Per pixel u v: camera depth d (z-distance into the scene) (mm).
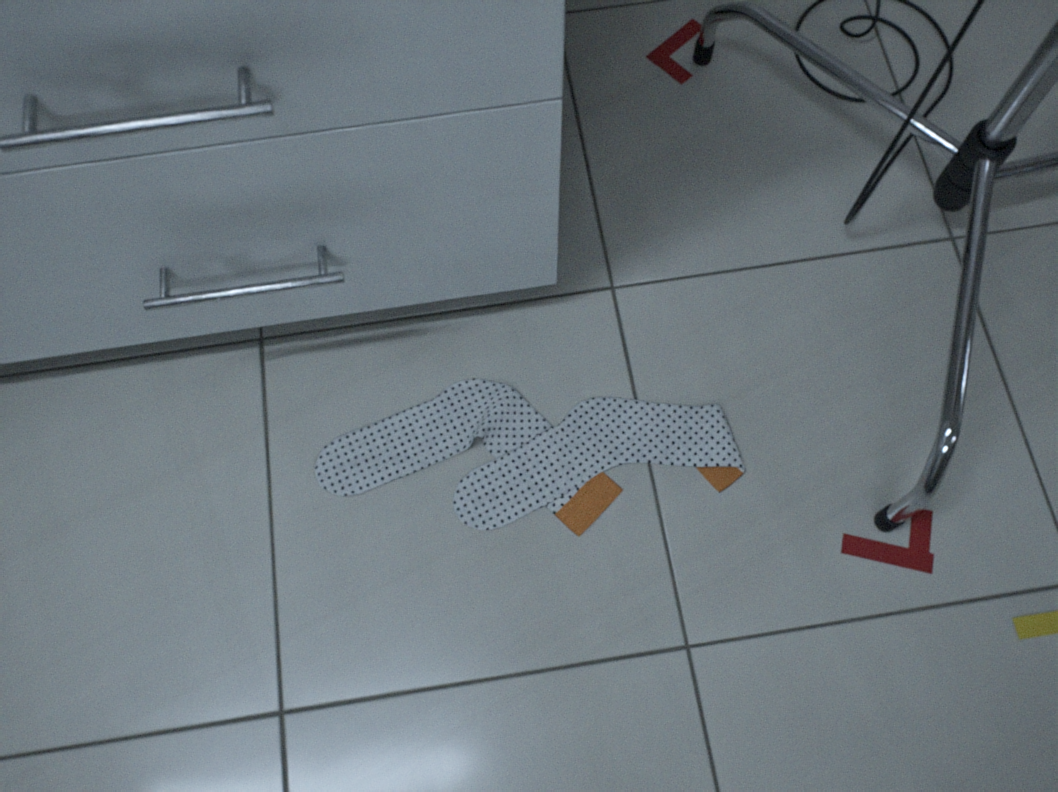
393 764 997
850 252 1218
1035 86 941
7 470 1122
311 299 1052
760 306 1190
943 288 1196
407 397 1150
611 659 1036
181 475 1117
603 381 1155
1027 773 986
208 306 1031
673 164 1268
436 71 740
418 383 1157
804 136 1282
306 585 1068
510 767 995
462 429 1130
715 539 1081
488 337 1178
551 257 1048
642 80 1320
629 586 1063
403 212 918
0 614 1060
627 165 1269
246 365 1168
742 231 1229
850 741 1000
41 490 1113
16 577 1075
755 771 990
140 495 1109
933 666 1027
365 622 1052
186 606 1061
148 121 684
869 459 1114
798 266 1210
